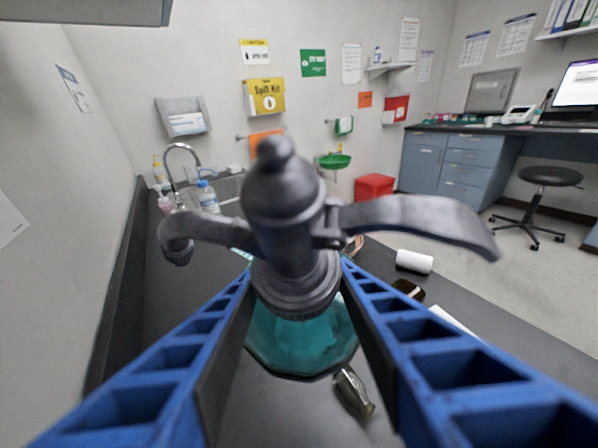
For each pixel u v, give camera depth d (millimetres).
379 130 2309
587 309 1298
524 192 2271
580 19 1498
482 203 2154
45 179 384
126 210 798
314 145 1931
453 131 2097
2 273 237
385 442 271
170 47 1180
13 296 239
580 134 1471
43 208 348
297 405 314
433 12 2096
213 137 1463
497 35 2047
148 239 794
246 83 1364
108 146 917
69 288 332
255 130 1598
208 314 61
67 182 456
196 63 1266
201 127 1322
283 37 1464
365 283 69
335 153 1848
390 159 2600
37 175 367
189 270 611
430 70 2387
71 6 387
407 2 1893
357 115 2068
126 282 473
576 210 2009
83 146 631
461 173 2186
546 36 1641
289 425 295
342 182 2303
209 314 61
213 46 1279
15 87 408
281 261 55
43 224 333
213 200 825
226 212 930
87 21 449
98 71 1071
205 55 1275
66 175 464
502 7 1962
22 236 284
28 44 542
